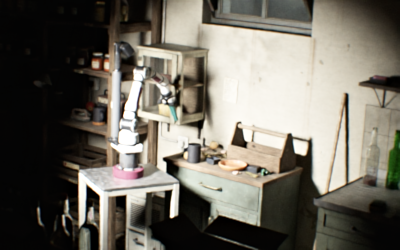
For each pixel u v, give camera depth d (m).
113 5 4.623
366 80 4.043
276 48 4.468
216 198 4.367
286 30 4.521
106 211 4.033
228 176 4.263
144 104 4.835
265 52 4.521
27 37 5.822
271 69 4.514
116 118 4.232
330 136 4.330
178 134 5.050
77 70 4.911
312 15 4.328
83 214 4.360
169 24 4.959
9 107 5.444
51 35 5.706
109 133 4.810
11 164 5.672
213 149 4.741
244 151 4.452
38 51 5.411
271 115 4.566
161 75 4.453
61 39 5.641
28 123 5.986
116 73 4.175
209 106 4.850
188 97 4.930
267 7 4.590
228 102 4.752
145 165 4.470
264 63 4.538
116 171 4.193
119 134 4.266
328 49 4.251
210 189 4.385
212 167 4.383
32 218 2.505
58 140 5.828
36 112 5.319
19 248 1.992
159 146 5.174
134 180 4.173
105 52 5.364
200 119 4.848
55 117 5.191
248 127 4.501
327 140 4.347
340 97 4.251
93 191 5.664
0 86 5.582
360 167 4.223
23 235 1.974
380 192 3.904
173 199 4.211
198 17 4.797
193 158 4.435
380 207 3.579
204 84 4.816
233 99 4.717
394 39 3.989
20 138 6.059
